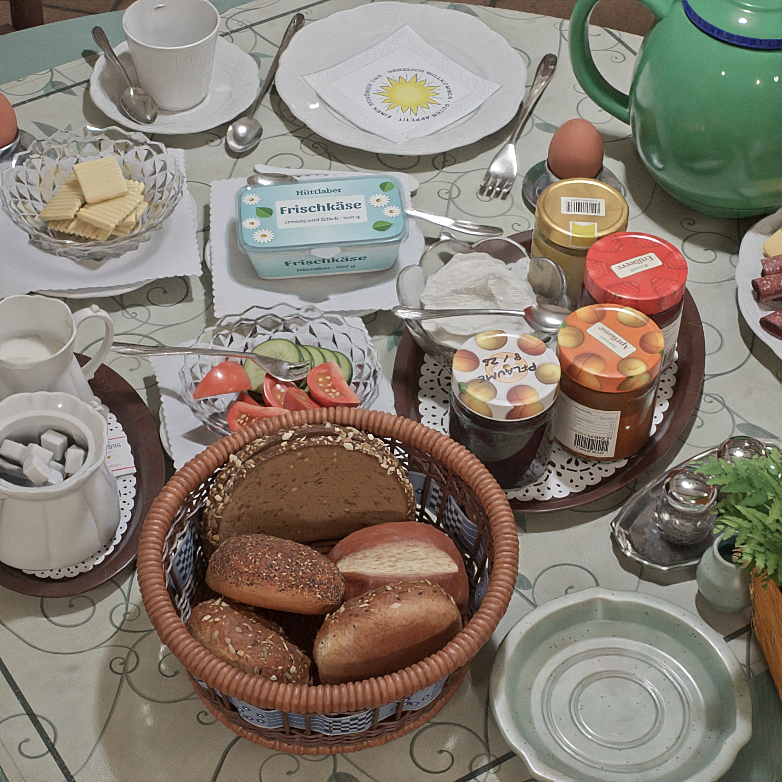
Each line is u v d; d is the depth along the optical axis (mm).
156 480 1356
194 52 1603
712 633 1260
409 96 1674
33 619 1287
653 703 1244
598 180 1573
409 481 1315
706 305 1514
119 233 1510
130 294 1505
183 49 1594
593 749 1218
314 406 1351
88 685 1252
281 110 1668
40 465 1280
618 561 1334
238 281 1488
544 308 1403
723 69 1468
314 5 1776
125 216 1494
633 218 1583
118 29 1745
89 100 1671
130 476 1368
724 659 1247
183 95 1637
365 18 1736
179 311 1493
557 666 1261
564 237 1451
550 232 1457
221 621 1187
